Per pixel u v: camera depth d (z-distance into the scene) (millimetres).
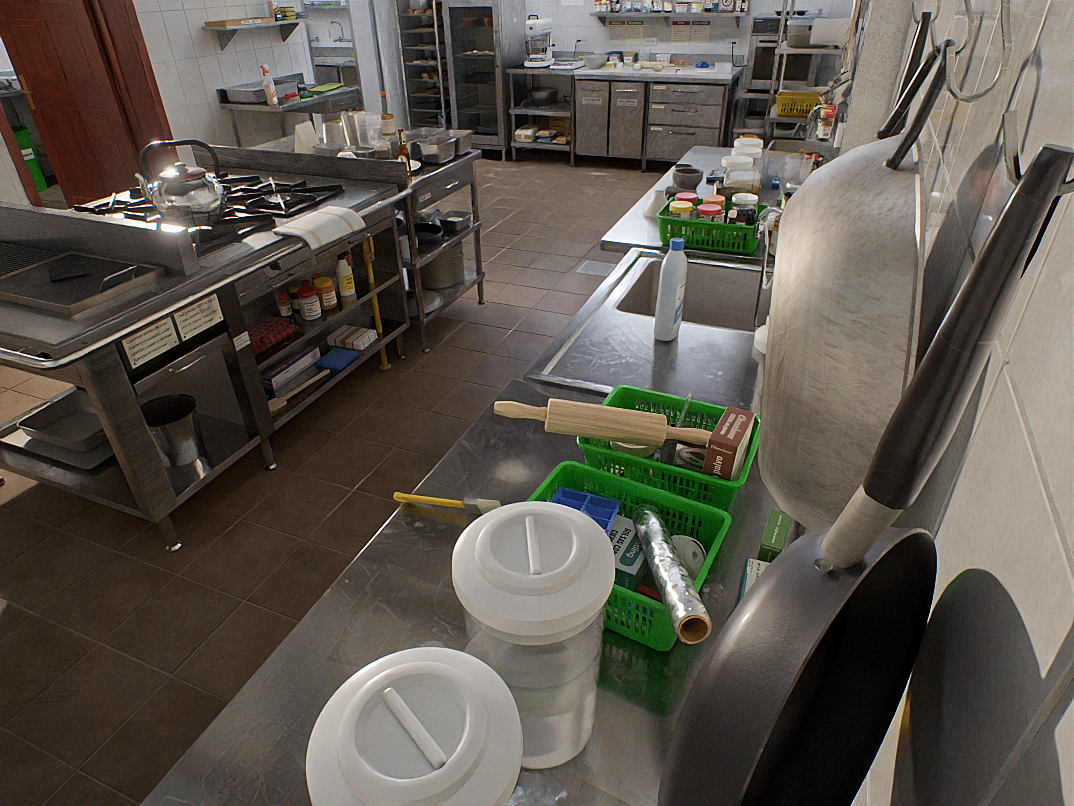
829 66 6150
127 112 4874
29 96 5114
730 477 1112
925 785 359
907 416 249
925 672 402
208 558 2372
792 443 523
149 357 2130
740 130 6144
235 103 5196
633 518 1073
